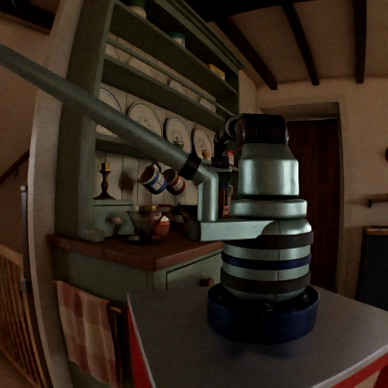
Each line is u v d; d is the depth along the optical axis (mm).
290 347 293
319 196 2858
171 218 1281
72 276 769
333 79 2355
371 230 1822
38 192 800
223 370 254
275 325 307
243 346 307
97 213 800
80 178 782
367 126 2188
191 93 1608
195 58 1315
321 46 1837
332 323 344
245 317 319
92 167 779
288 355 274
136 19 940
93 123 777
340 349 266
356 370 224
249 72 2494
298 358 264
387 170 2083
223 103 1869
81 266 742
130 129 302
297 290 333
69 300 696
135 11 958
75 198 793
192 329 361
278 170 356
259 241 334
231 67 1715
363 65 1853
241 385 223
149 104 1272
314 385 205
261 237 334
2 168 1451
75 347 695
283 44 1903
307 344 294
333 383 211
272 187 355
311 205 2902
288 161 360
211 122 1633
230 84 1844
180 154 318
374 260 1789
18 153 1554
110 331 630
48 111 822
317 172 2878
